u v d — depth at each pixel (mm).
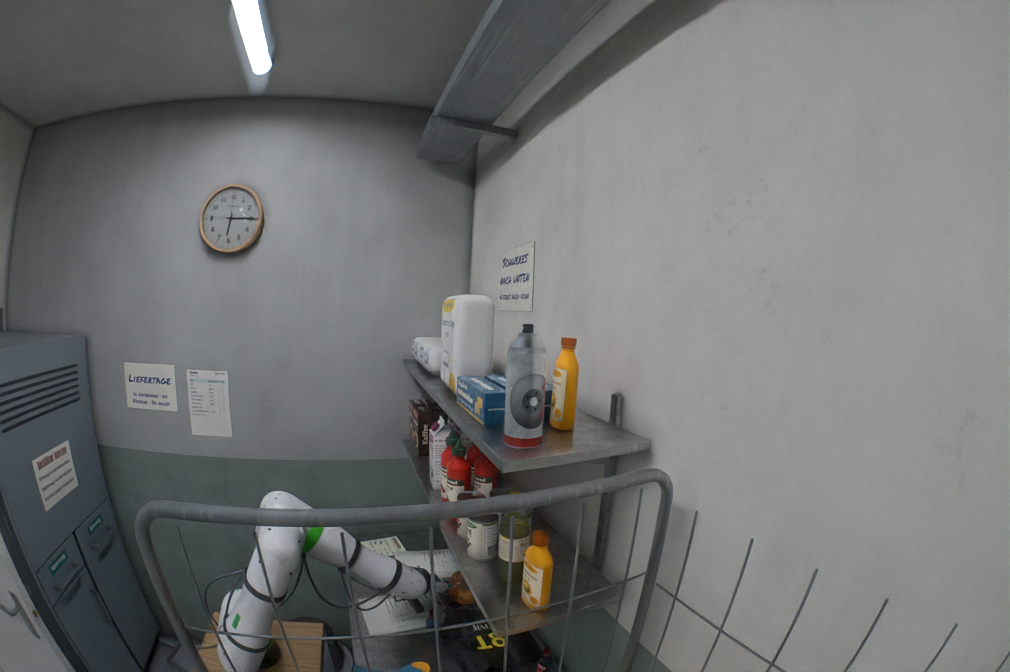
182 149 1259
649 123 704
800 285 431
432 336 1767
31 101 582
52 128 853
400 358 1716
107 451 1139
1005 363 161
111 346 1166
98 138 1031
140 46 743
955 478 202
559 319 1045
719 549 515
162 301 1280
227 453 1415
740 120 501
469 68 932
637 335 754
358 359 1645
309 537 819
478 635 1037
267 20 890
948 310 235
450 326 1007
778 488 438
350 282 1618
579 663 827
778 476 441
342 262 1600
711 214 577
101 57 670
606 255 854
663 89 655
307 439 1564
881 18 230
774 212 465
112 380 1168
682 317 643
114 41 635
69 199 993
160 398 1280
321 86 1400
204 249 1352
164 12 644
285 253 1501
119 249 1165
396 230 1682
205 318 1370
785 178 441
